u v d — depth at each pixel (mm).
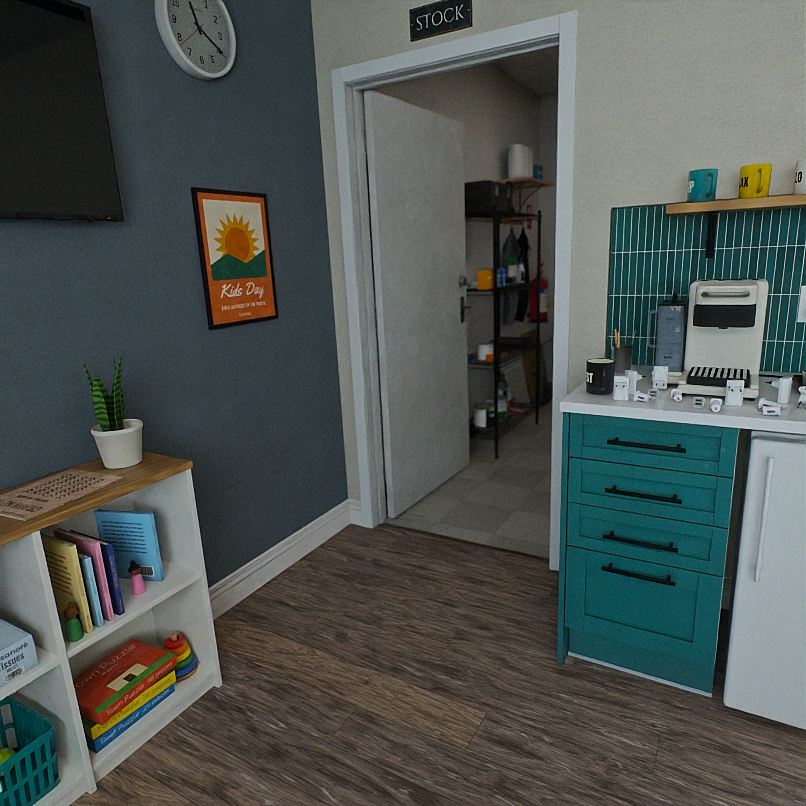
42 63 1496
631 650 1858
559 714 1725
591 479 1729
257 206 2261
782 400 1548
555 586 2377
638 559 1713
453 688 1847
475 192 3567
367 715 1755
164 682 1741
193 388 2088
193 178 2009
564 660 1943
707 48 1805
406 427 3054
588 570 1804
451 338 3386
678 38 1836
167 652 1787
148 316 1905
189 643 1918
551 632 2094
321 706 1798
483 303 4307
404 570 2550
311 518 2748
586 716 1713
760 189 1684
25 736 1548
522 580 2431
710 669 1745
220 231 2116
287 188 2413
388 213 2729
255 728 1725
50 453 1670
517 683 1856
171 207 1944
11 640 1365
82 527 1744
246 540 2387
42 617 1420
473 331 4193
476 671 1917
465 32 2155
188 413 2078
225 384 2216
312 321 2628
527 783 1507
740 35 1758
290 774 1566
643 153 1961
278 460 2512
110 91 1729
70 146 1574
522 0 2033
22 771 1525
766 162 1800
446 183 3163
